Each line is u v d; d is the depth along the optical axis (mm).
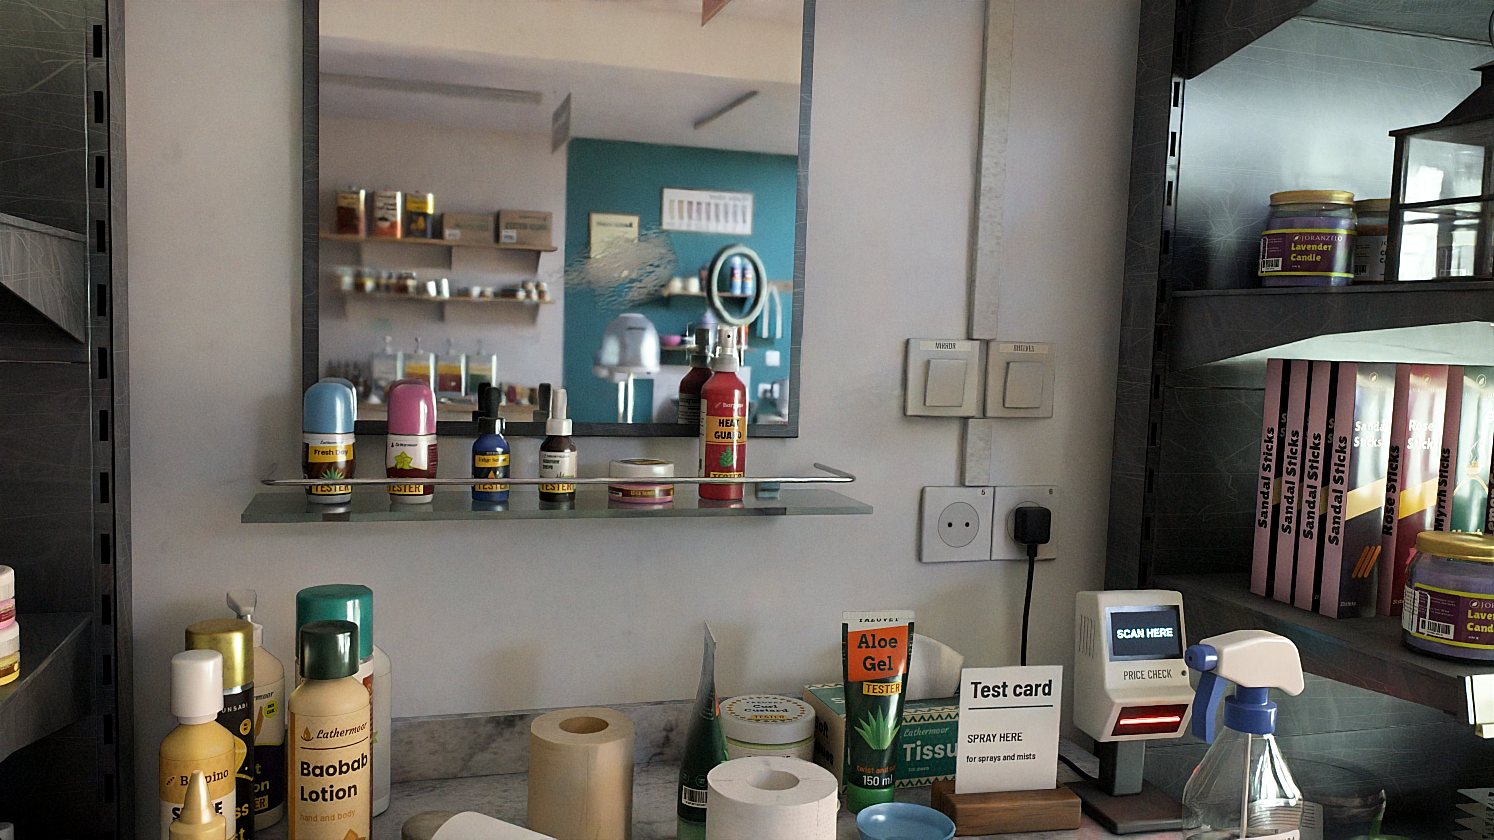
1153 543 1248
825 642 1264
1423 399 1079
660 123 1138
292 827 845
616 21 1116
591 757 965
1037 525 1289
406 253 1080
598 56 1114
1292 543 1127
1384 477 1075
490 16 1082
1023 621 1309
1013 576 1325
